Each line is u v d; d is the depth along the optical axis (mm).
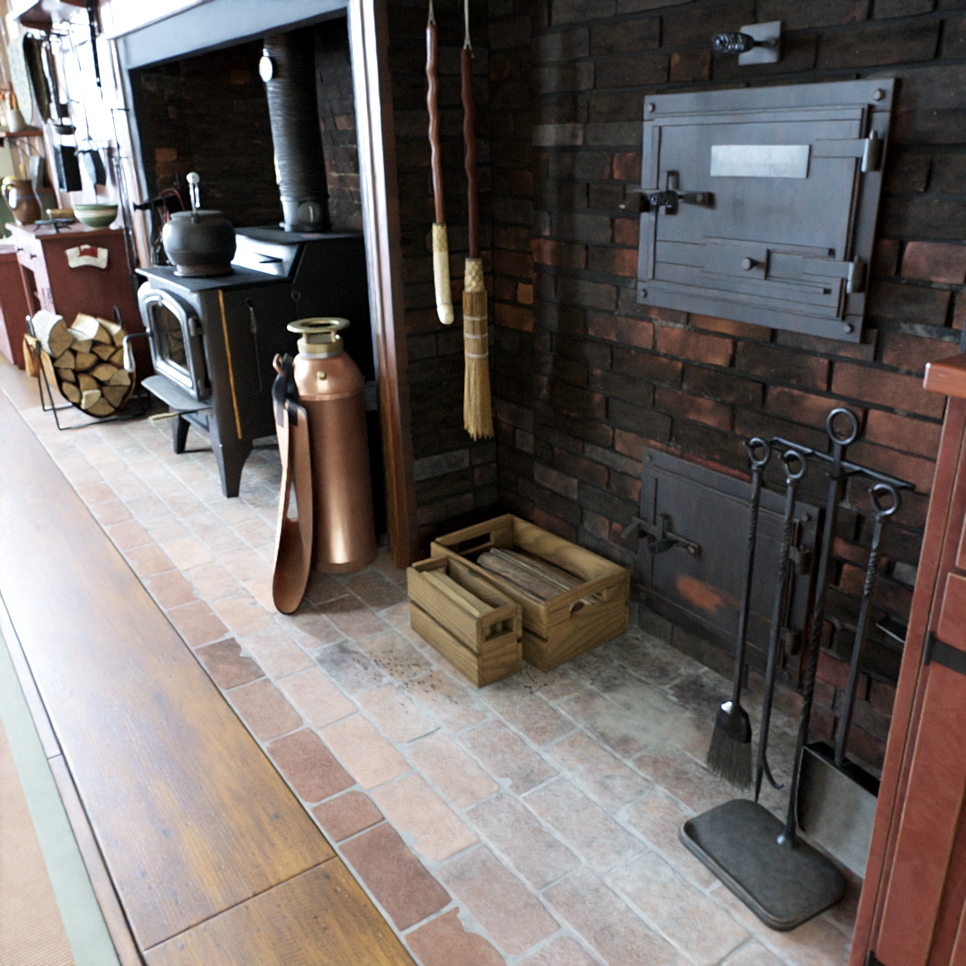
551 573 2125
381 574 2354
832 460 1178
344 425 2222
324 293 2865
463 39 1983
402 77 1926
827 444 1520
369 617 2141
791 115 1402
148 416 3775
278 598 2200
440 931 1291
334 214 3589
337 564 2347
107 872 1416
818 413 1518
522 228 2079
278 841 1465
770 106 1443
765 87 1443
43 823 1509
